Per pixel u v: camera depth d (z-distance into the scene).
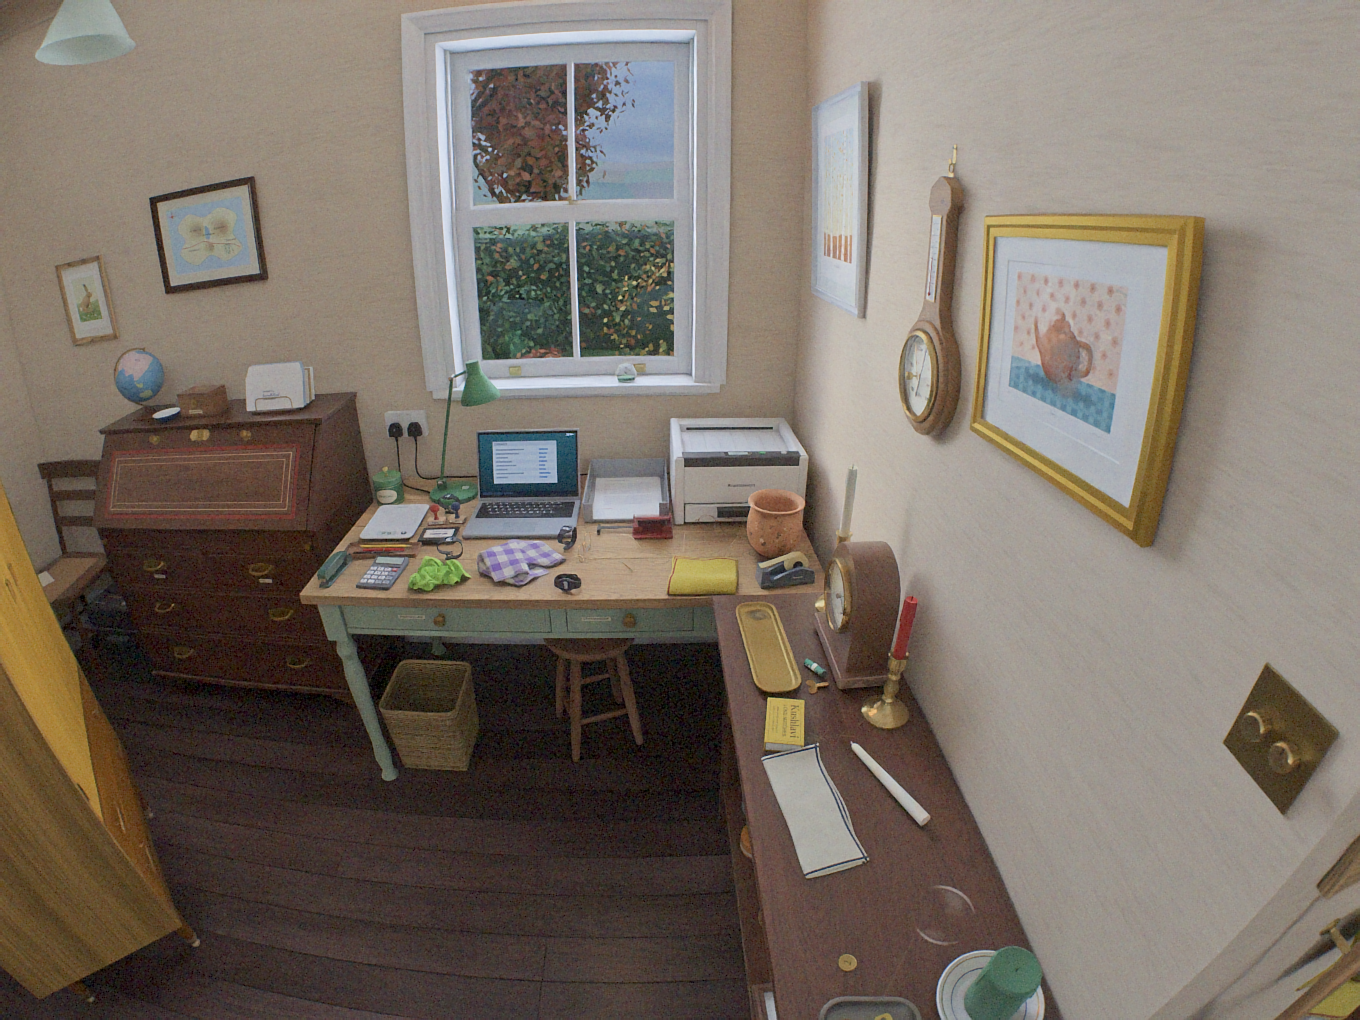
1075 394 0.654
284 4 1.574
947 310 0.996
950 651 1.018
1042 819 0.703
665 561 1.719
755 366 2.148
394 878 1.540
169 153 1.734
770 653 1.281
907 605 1.005
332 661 2.030
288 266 1.938
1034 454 0.742
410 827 1.709
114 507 1.790
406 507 1.971
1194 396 0.486
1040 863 0.690
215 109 1.693
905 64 1.061
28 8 1.393
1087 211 0.619
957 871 0.794
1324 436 0.342
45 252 1.815
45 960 0.841
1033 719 0.753
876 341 1.368
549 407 2.184
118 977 1.074
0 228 1.746
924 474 1.137
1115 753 0.580
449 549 1.768
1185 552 0.501
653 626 1.640
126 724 1.927
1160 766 0.507
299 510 1.812
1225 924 0.376
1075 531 0.684
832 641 1.261
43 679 1.006
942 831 0.863
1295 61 0.304
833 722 1.098
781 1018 0.621
